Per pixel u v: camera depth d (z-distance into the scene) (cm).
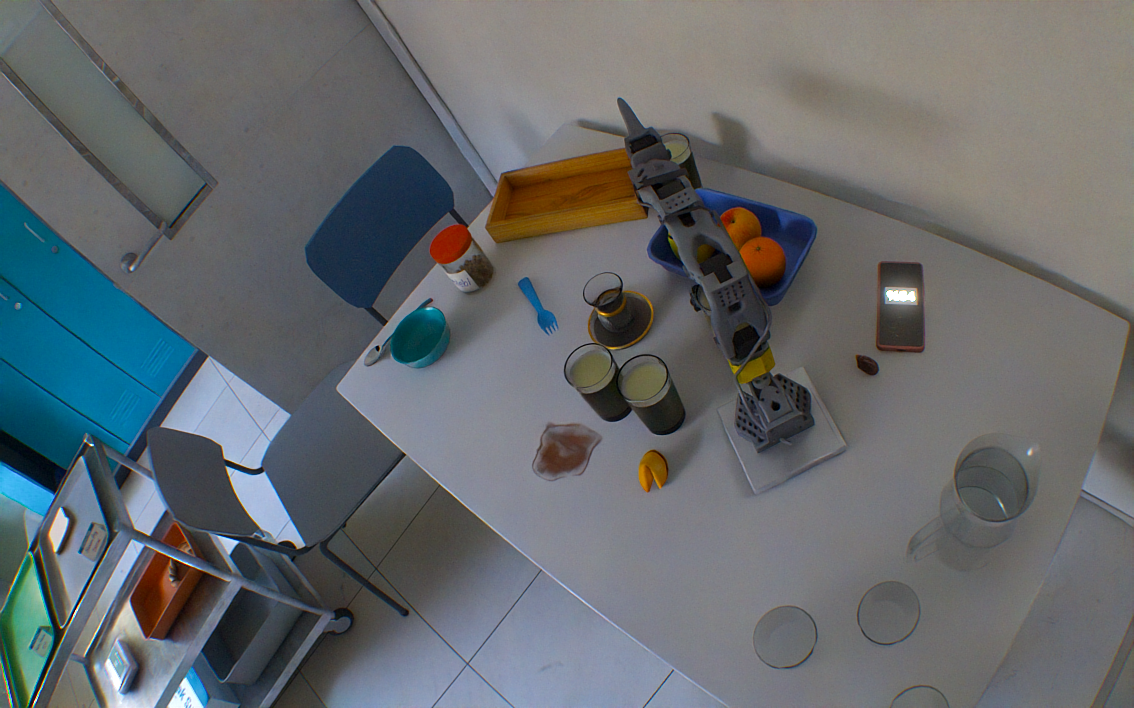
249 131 145.1
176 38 118.9
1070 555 82.7
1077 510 85.1
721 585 79.0
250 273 162.4
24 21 87.9
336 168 169.1
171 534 152.0
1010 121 66.6
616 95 123.7
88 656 148.6
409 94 175.4
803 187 110.5
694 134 118.8
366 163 175.5
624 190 119.7
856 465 79.8
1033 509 66.5
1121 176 58.0
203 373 280.3
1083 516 84.1
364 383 121.9
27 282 197.5
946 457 75.0
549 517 93.2
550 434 100.3
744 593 77.3
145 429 270.4
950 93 70.6
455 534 184.0
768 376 81.0
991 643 61.1
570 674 150.9
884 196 97.3
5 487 208.0
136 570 158.0
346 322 193.0
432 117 184.7
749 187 110.2
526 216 119.8
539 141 161.7
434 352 112.5
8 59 89.0
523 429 102.6
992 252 88.3
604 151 121.3
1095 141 57.7
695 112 112.7
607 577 85.3
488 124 171.2
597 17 105.4
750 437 84.0
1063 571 82.2
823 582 74.0
